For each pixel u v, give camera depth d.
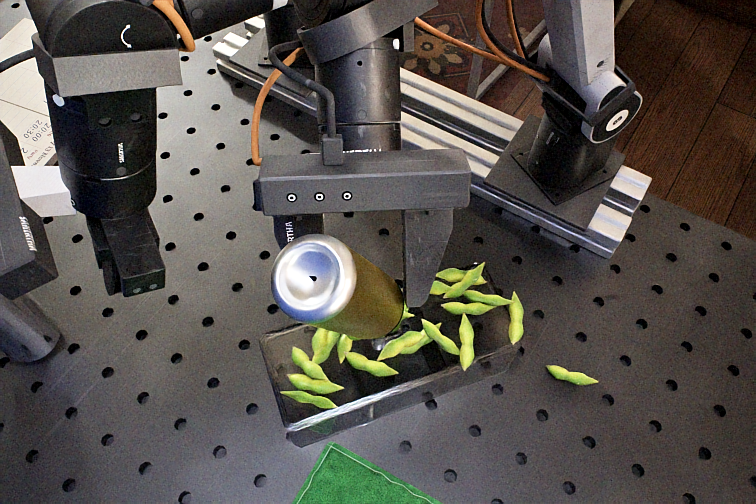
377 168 0.360
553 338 0.670
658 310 0.688
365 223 0.747
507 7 0.531
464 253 0.726
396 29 0.422
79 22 0.274
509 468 0.598
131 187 0.378
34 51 0.317
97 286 0.700
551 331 0.674
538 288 0.702
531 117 0.777
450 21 2.088
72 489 0.597
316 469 0.593
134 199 0.387
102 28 0.281
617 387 0.641
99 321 0.677
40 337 0.627
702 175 1.747
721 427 0.620
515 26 0.566
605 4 0.484
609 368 0.652
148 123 0.354
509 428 0.618
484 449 0.608
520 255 0.725
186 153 0.803
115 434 0.613
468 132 0.803
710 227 0.747
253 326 0.675
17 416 0.622
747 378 0.647
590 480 0.593
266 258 0.735
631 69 1.971
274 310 0.699
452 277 0.613
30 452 0.606
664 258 0.724
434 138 0.770
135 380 0.642
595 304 0.705
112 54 0.290
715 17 2.108
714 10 2.100
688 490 0.588
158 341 0.665
